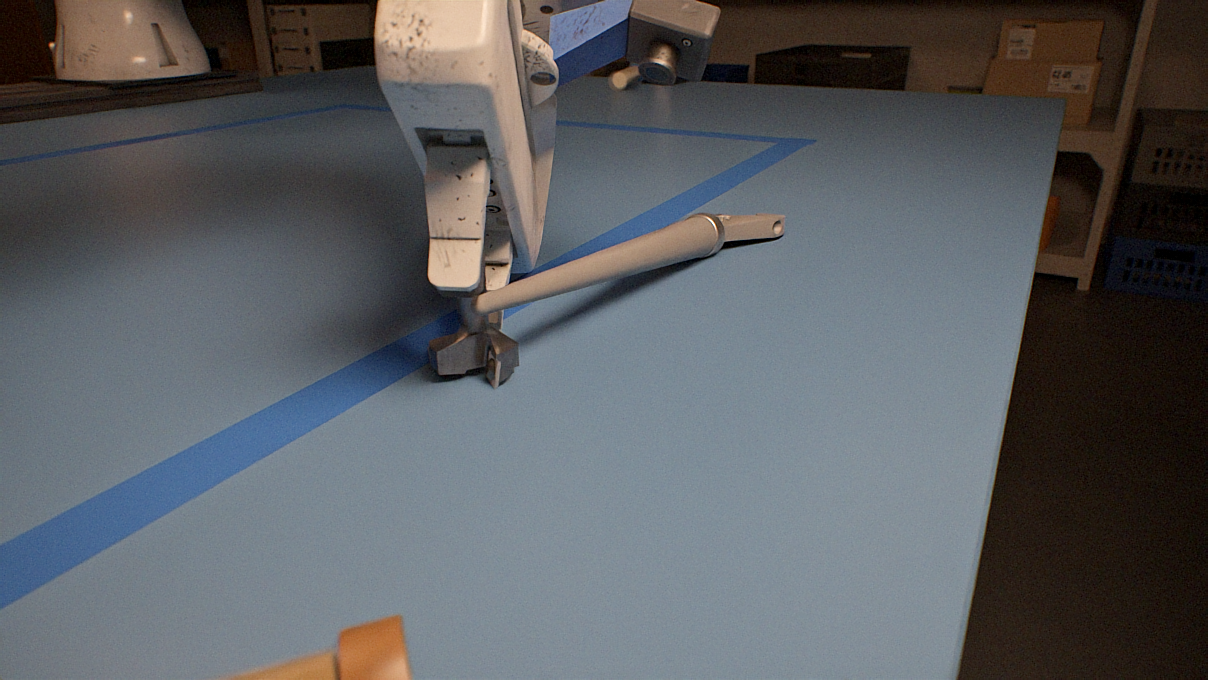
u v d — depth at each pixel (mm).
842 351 348
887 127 896
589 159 745
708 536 232
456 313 393
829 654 190
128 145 837
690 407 303
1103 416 1740
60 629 200
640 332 369
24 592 212
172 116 1031
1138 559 1307
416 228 534
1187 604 1212
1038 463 1572
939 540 229
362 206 590
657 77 348
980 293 412
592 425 291
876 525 236
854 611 203
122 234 528
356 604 207
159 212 580
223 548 229
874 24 3018
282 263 468
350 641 151
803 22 3139
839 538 230
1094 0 2669
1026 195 601
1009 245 487
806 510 243
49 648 194
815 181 652
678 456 271
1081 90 2351
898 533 232
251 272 454
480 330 321
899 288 420
